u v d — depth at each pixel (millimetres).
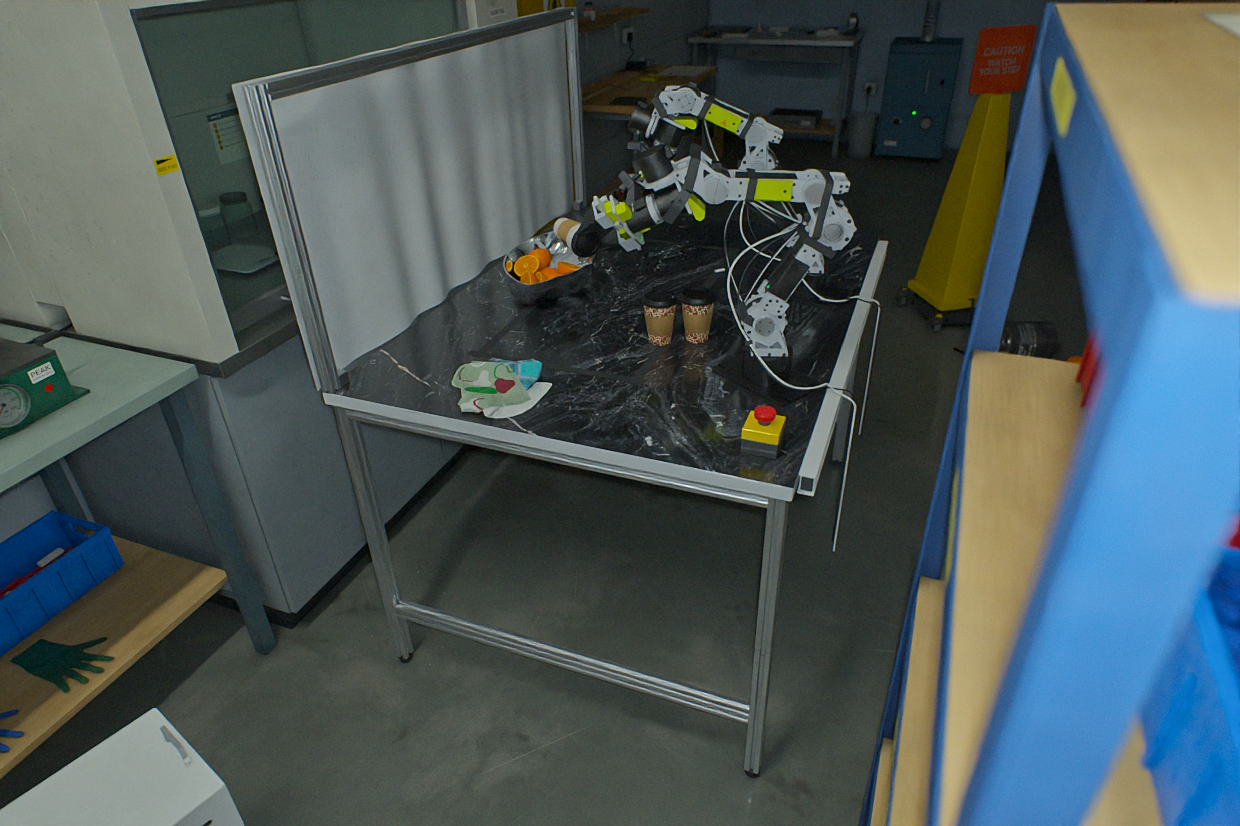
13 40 1518
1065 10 735
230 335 1789
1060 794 301
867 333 3802
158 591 2090
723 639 2221
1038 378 918
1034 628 281
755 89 7003
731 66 6984
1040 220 5087
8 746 1700
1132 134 344
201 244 1678
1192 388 212
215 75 2407
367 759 1933
